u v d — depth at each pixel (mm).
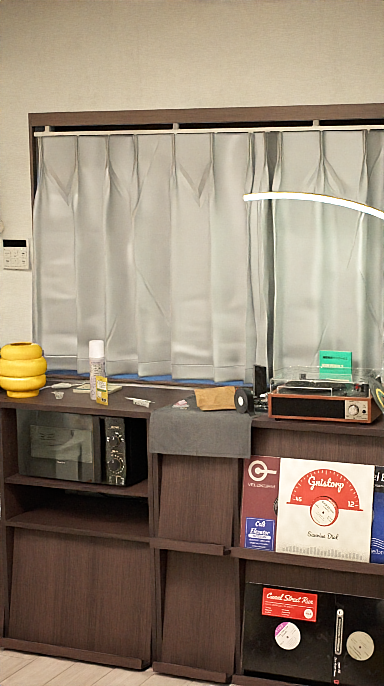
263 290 4910
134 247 5108
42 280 5316
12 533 5037
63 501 5236
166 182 5087
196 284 5079
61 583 4954
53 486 4887
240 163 4953
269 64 4823
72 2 5111
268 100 4844
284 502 4513
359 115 4703
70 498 5278
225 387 4786
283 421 4483
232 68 4883
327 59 4733
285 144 4856
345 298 4835
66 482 4895
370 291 4823
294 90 4798
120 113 5082
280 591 4596
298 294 4914
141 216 5102
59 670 4799
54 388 5138
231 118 4901
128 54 5045
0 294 5428
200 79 4940
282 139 4852
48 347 5352
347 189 4785
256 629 4627
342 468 4435
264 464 4551
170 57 4977
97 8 5071
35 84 5226
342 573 4516
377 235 4802
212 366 5093
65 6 5125
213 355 5029
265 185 4879
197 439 4587
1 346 5461
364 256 4752
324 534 4453
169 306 5174
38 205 5263
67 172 5249
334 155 4786
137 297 5133
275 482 4533
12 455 5012
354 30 4678
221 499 4621
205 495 4646
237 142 4951
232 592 4677
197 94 4954
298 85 4790
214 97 4928
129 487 4808
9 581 5034
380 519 4386
